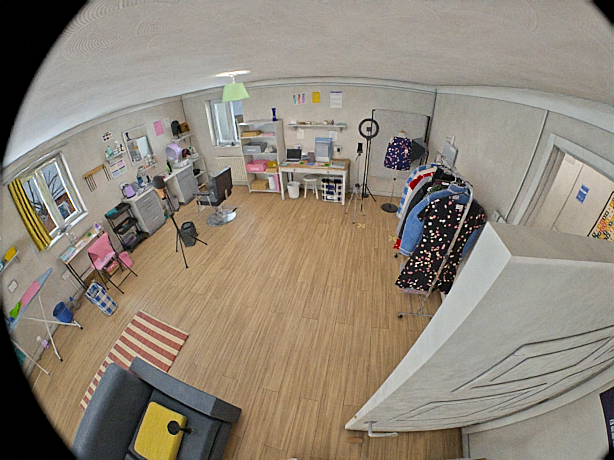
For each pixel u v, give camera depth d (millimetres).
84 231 1992
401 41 662
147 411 853
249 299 2315
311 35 647
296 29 558
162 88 1504
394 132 3482
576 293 115
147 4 162
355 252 3025
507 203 1343
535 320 140
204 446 847
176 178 3574
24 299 754
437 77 1693
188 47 530
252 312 2182
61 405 675
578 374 328
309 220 3631
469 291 141
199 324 1984
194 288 2361
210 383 1517
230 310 2174
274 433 1265
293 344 1928
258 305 2261
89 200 2032
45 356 955
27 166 829
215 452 916
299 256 2924
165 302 2136
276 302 2311
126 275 2372
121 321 1795
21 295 815
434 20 383
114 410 665
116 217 2362
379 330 2080
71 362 1133
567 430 411
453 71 1152
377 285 2560
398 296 2429
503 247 108
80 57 187
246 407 1406
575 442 329
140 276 2398
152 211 3078
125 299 2052
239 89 1706
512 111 1205
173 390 983
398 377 285
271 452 1137
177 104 3456
